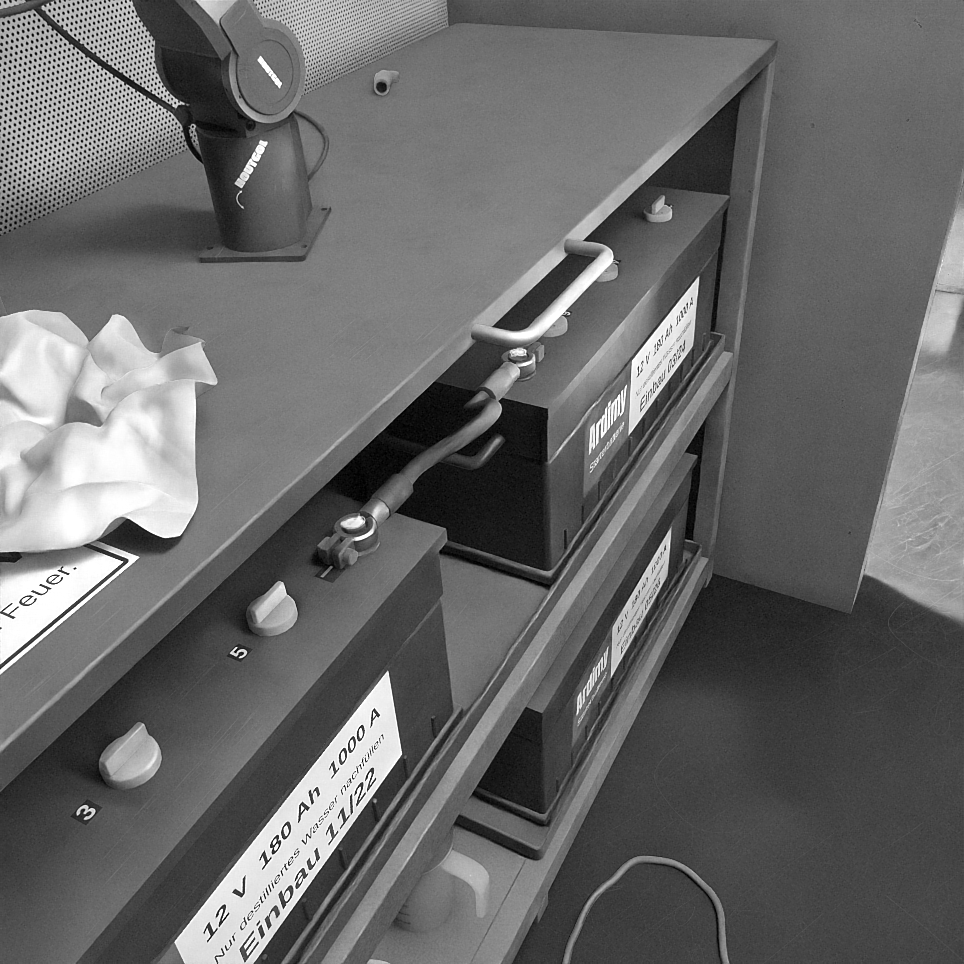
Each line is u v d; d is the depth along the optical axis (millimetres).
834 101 1100
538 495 891
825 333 1259
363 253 691
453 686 856
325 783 643
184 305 641
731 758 1297
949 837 1190
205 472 487
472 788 816
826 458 1361
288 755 593
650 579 1324
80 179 836
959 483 1730
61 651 393
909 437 1850
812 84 1102
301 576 669
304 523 715
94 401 505
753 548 1514
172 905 526
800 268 1227
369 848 723
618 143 843
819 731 1324
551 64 1063
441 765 773
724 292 1252
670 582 1444
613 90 970
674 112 902
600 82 996
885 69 1058
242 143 646
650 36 1132
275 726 566
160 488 467
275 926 633
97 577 427
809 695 1374
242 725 568
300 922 663
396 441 895
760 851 1189
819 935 1103
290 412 527
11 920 481
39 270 700
